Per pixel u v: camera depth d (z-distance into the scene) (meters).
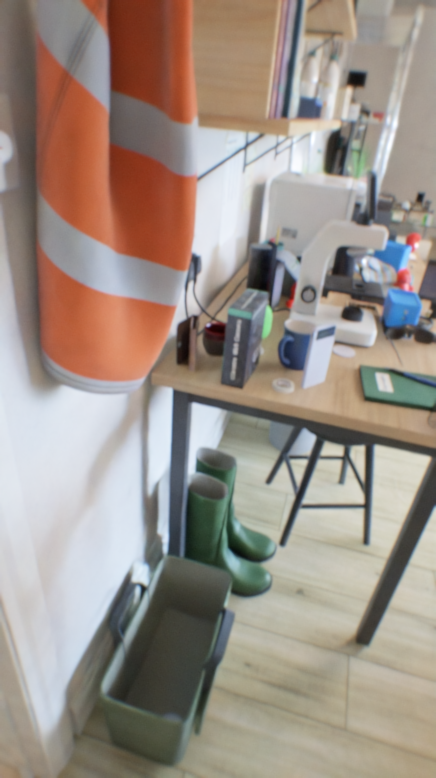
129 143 0.525
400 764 1.061
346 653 1.274
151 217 0.569
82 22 0.403
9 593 0.646
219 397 0.979
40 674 0.788
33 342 0.595
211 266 1.358
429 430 0.904
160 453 1.259
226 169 1.290
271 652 1.259
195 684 1.164
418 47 5.375
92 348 0.573
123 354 0.614
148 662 1.200
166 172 0.527
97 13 0.401
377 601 1.192
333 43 3.151
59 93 0.431
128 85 0.497
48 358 0.585
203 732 1.082
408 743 1.099
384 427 0.910
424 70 5.463
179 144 0.491
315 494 1.805
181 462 1.129
